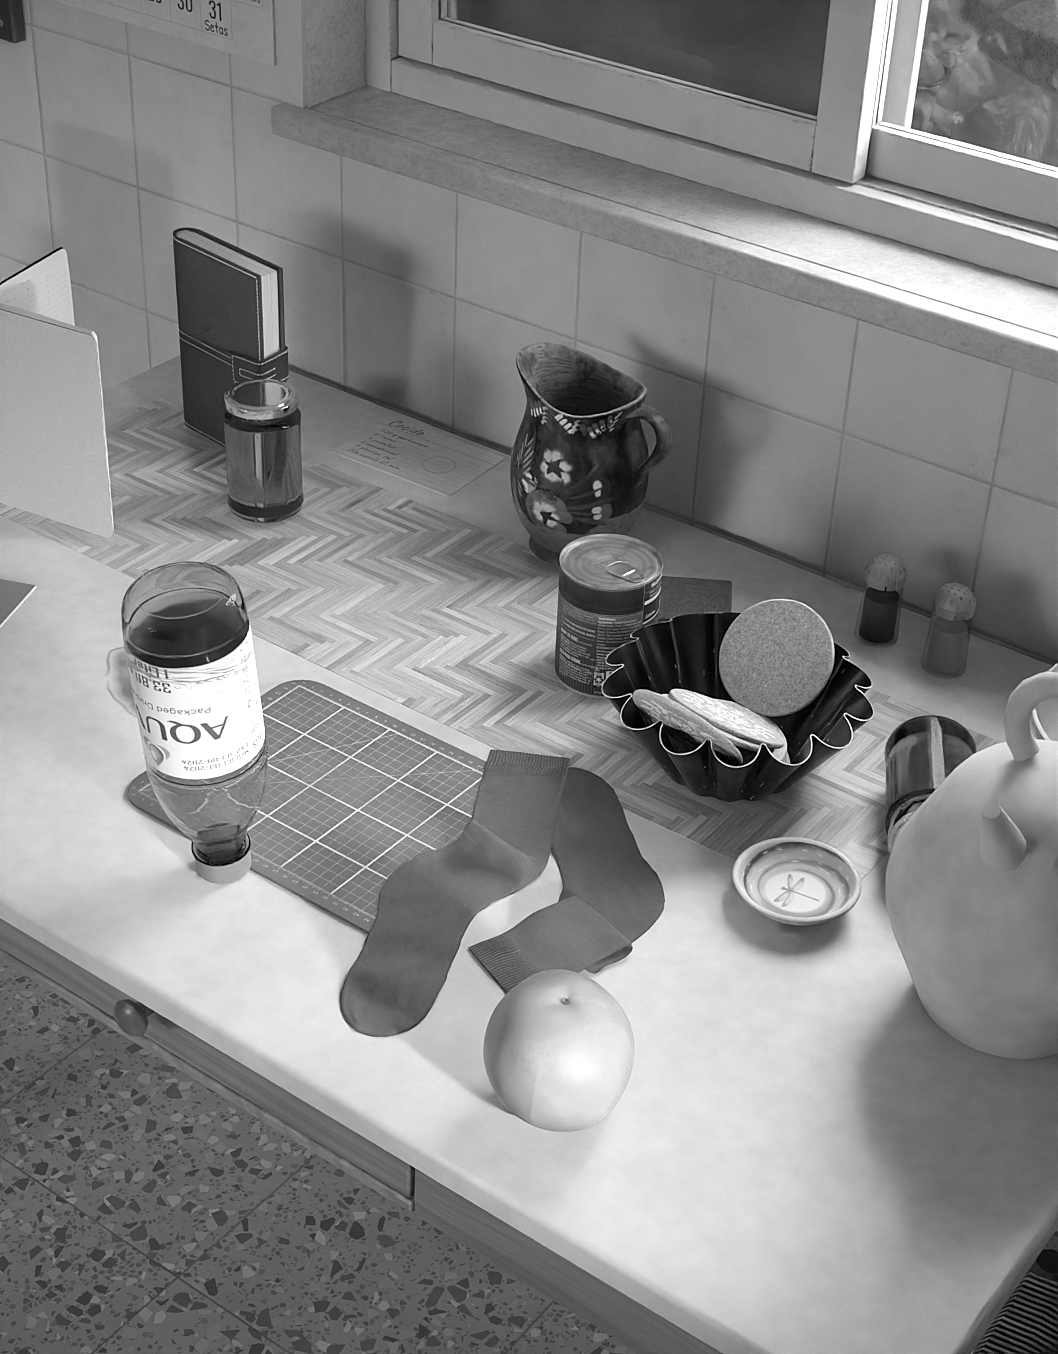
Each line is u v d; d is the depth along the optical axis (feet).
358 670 6.015
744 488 6.667
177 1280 7.303
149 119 7.552
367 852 5.332
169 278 7.864
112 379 8.331
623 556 5.893
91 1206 7.560
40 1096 7.993
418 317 7.188
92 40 7.549
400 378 7.369
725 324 6.431
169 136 7.529
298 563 6.484
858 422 6.297
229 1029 4.809
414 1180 4.926
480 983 4.963
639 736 5.413
